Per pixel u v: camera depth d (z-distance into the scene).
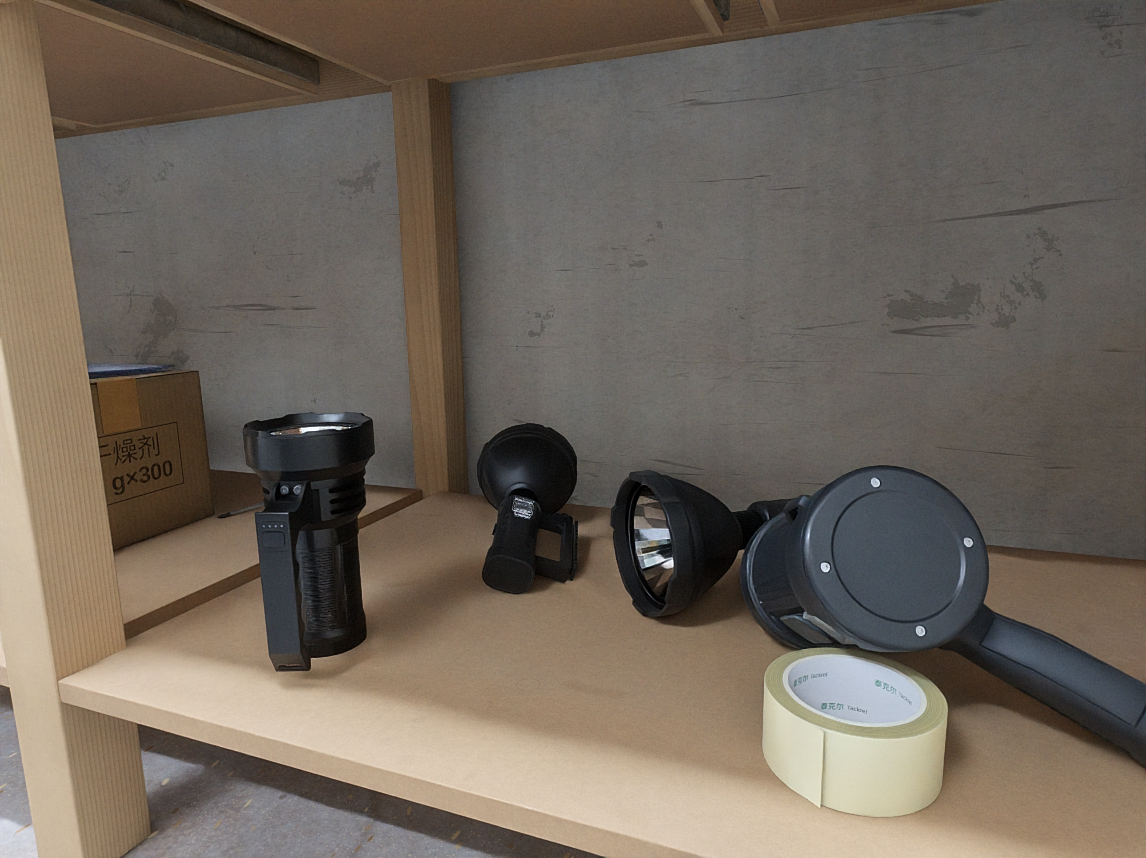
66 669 0.571
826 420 0.944
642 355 1.022
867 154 0.873
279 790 0.705
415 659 0.587
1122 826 0.394
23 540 0.547
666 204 0.972
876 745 0.395
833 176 0.891
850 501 0.455
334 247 1.186
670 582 0.590
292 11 0.642
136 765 0.632
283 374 1.274
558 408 1.085
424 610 0.678
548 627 0.639
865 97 0.863
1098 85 0.780
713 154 0.939
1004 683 0.536
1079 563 0.763
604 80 0.975
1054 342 0.835
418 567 0.786
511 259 1.071
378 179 1.132
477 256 1.092
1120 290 0.804
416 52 0.754
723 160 0.935
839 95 0.873
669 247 0.981
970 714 0.498
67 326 0.558
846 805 0.405
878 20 0.844
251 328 1.283
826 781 0.409
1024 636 0.445
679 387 1.010
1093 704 0.420
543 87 1.008
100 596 0.594
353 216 1.162
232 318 1.295
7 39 0.511
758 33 0.848
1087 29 0.775
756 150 0.918
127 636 0.668
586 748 0.468
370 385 1.208
